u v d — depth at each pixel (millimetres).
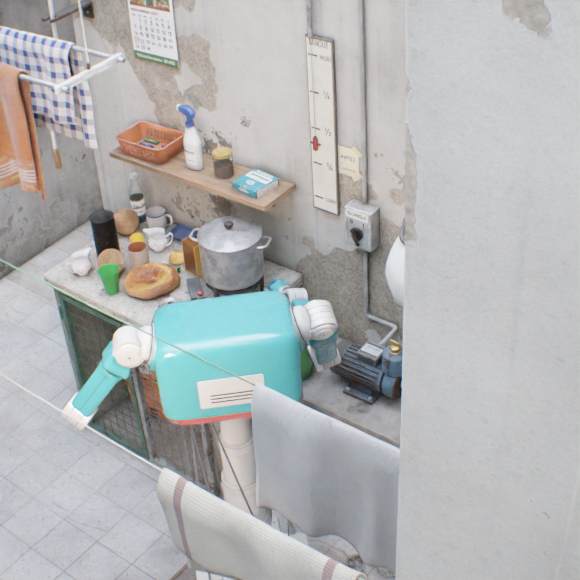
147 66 3826
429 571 1394
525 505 1196
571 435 1089
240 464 3118
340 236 3652
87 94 2988
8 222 5376
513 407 1125
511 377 1103
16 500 4111
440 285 1101
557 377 1060
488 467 1203
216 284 3651
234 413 2898
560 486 1141
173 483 1761
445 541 1334
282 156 3625
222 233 3610
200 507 1728
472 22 902
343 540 3873
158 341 2790
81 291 3859
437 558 1365
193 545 1800
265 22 3340
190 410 2866
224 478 3218
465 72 937
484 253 1038
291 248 3851
